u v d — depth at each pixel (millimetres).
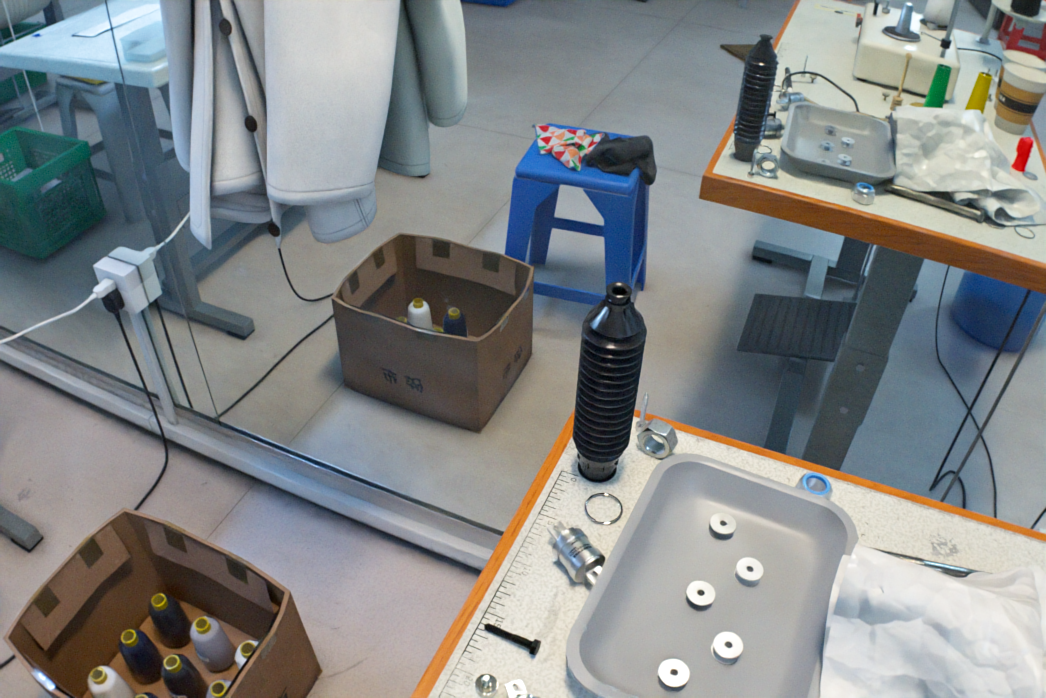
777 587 578
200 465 1638
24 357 1760
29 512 1508
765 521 625
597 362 567
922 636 453
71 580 1141
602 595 543
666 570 590
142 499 1550
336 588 1428
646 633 548
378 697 1267
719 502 638
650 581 582
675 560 597
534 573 589
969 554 605
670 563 594
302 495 1532
